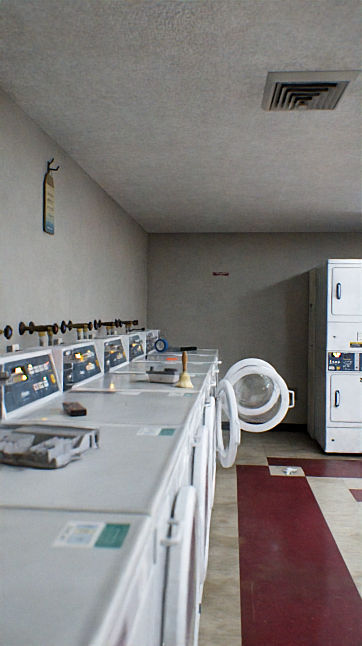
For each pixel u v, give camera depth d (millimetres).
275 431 6588
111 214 4700
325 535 3476
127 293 5459
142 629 766
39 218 2952
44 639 525
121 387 2338
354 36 1967
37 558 698
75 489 973
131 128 2962
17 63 2206
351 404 5396
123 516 839
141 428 1499
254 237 6598
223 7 1790
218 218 5683
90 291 4032
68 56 2142
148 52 2102
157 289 6713
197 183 4183
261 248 6592
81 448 1209
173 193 4535
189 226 6215
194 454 1730
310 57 2129
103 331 4455
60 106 2658
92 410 1773
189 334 6684
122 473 1074
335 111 2687
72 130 3004
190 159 3540
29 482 1011
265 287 6594
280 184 4188
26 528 795
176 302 6694
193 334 6680
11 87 2441
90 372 2606
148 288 6723
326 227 6189
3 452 1140
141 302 6310
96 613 569
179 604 972
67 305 3472
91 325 3371
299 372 6570
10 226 2568
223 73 2278
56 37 1995
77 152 3412
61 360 2126
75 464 1135
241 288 6620
